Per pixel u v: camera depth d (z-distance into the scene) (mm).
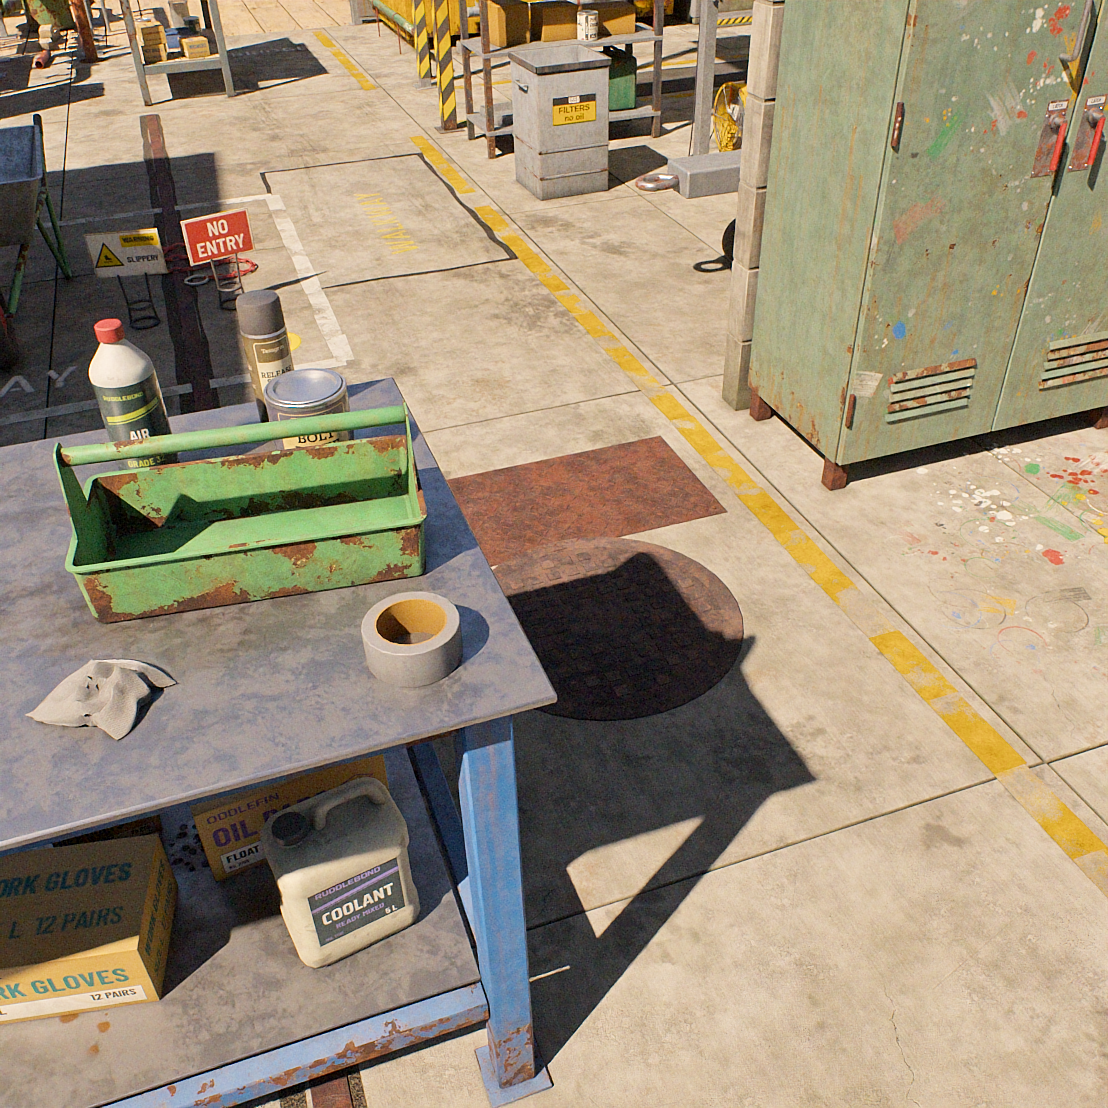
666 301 4064
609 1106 1615
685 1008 1740
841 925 1856
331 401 1396
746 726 2248
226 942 1584
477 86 6986
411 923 1591
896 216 2479
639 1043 1694
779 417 3313
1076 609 2525
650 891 1923
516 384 3545
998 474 3012
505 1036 1545
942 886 1914
